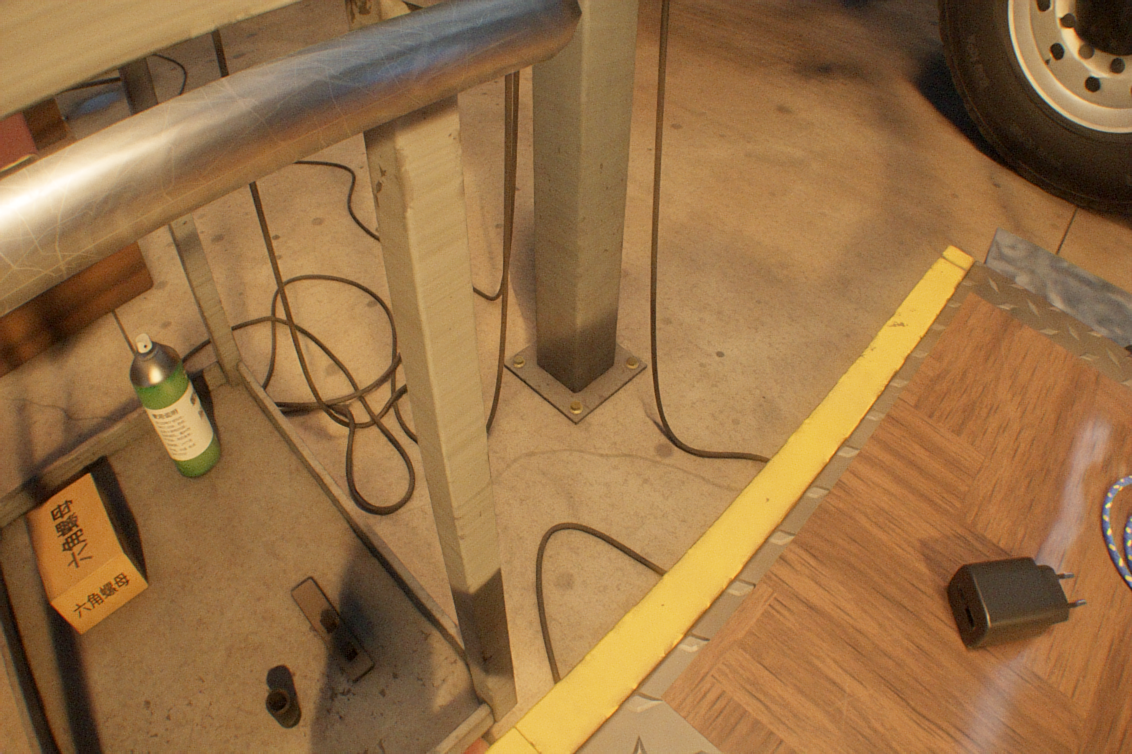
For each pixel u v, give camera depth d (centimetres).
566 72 80.8
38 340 117.1
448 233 28.3
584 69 78.7
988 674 31.6
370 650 66.7
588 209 92.3
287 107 12.4
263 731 59.7
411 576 69.1
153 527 75.0
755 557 37.2
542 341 113.8
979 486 40.3
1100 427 43.8
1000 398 45.8
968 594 32.7
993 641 31.6
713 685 31.9
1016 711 30.0
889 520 38.6
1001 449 42.4
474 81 15.6
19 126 95.9
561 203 93.5
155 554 72.4
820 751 29.4
